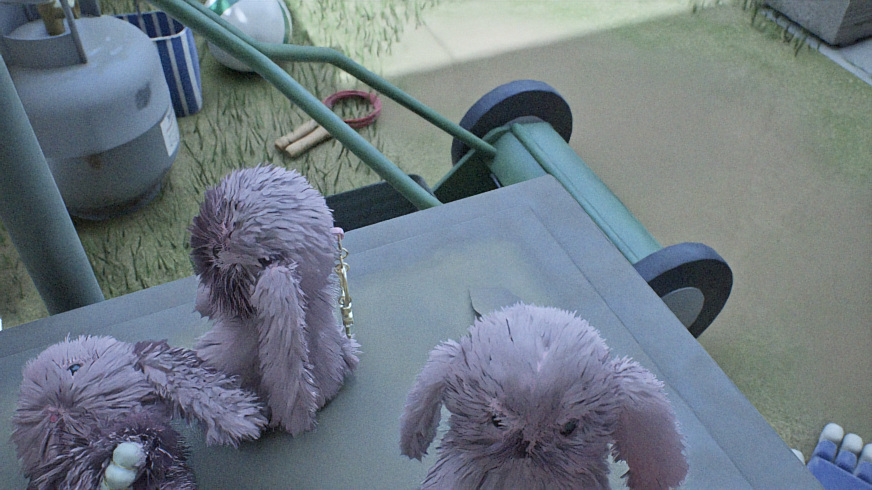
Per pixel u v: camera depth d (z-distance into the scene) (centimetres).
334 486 46.2
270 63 88.0
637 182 161.2
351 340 50.9
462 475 37.1
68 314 56.9
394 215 139.2
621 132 173.4
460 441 35.5
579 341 33.7
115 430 37.5
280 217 39.5
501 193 67.5
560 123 149.4
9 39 124.4
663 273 108.9
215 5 174.7
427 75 188.9
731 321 134.4
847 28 197.2
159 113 141.4
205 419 40.1
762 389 124.5
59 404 40.4
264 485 46.1
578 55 197.1
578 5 216.2
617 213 126.4
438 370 36.5
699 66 194.2
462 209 65.9
